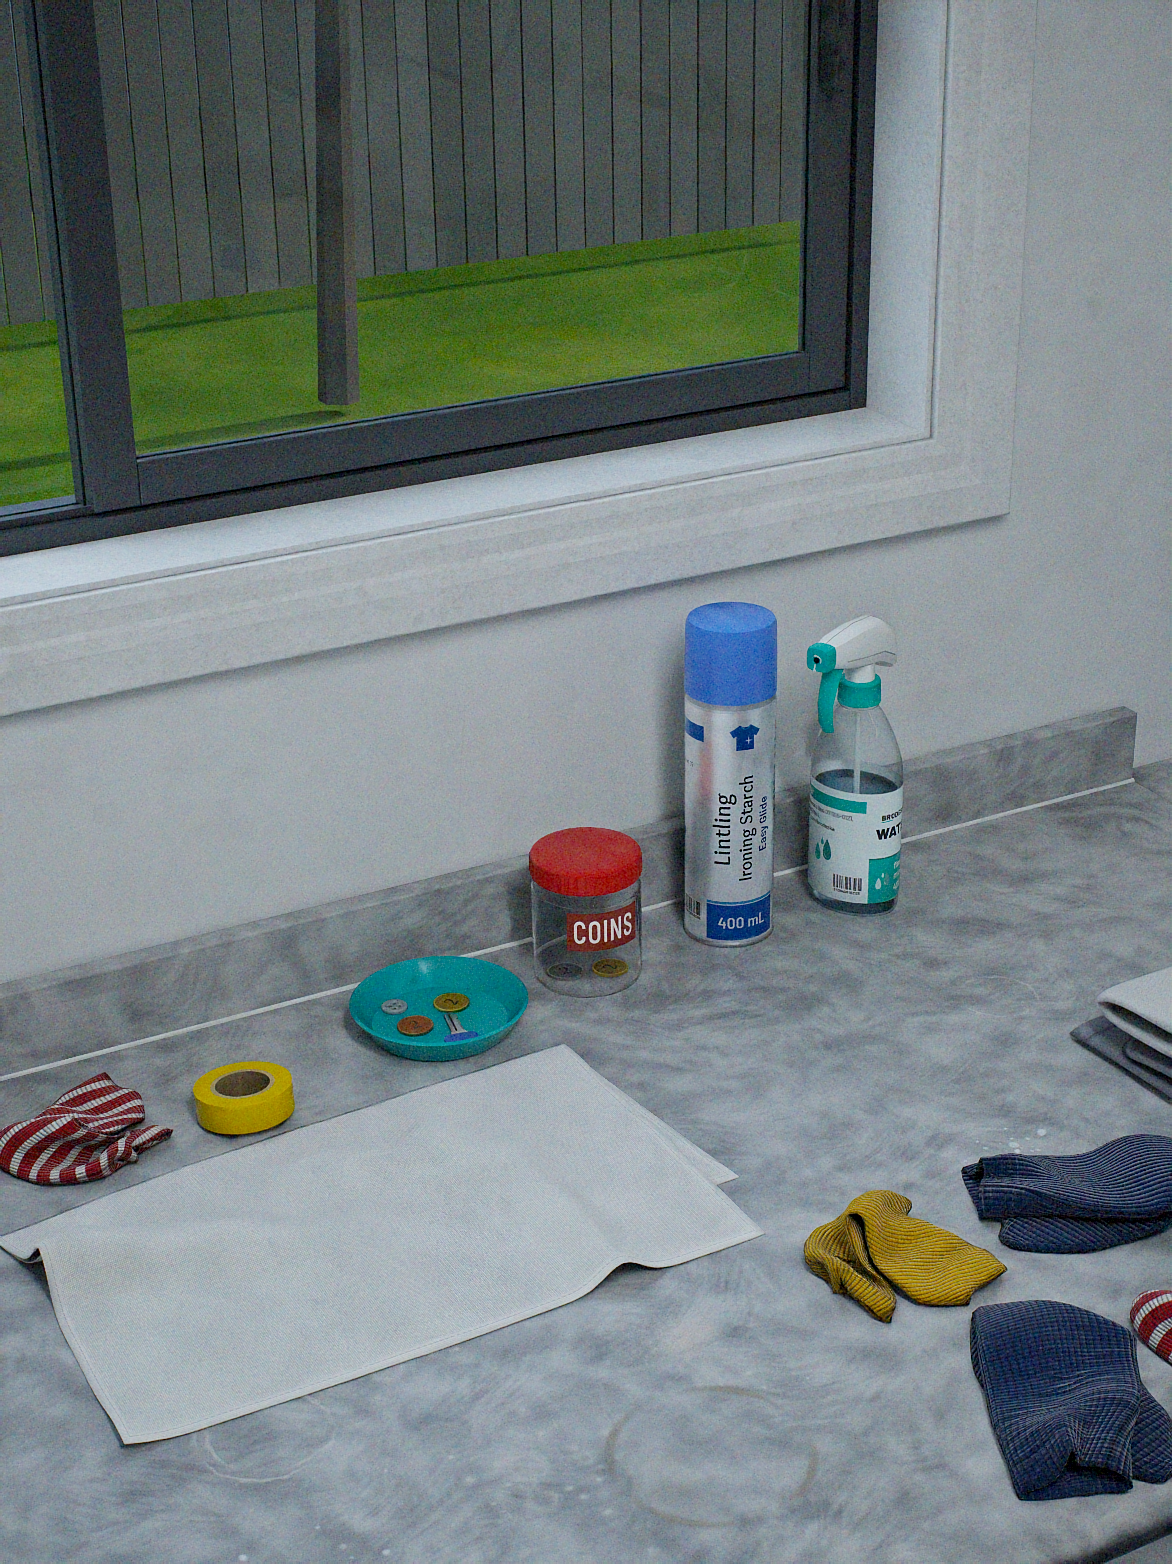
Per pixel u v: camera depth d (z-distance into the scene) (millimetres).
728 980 1678
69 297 1518
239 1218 1396
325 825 1647
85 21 1454
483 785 1696
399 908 1674
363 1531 1186
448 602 1608
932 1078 1557
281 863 1642
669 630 1722
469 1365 1302
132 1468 1231
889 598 1805
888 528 1758
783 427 1778
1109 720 1928
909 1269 1357
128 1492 1214
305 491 1632
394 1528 1188
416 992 1662
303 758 1620
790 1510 1195
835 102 1719
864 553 1779
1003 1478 1213
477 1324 1332
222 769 1594
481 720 1675
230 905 1635
